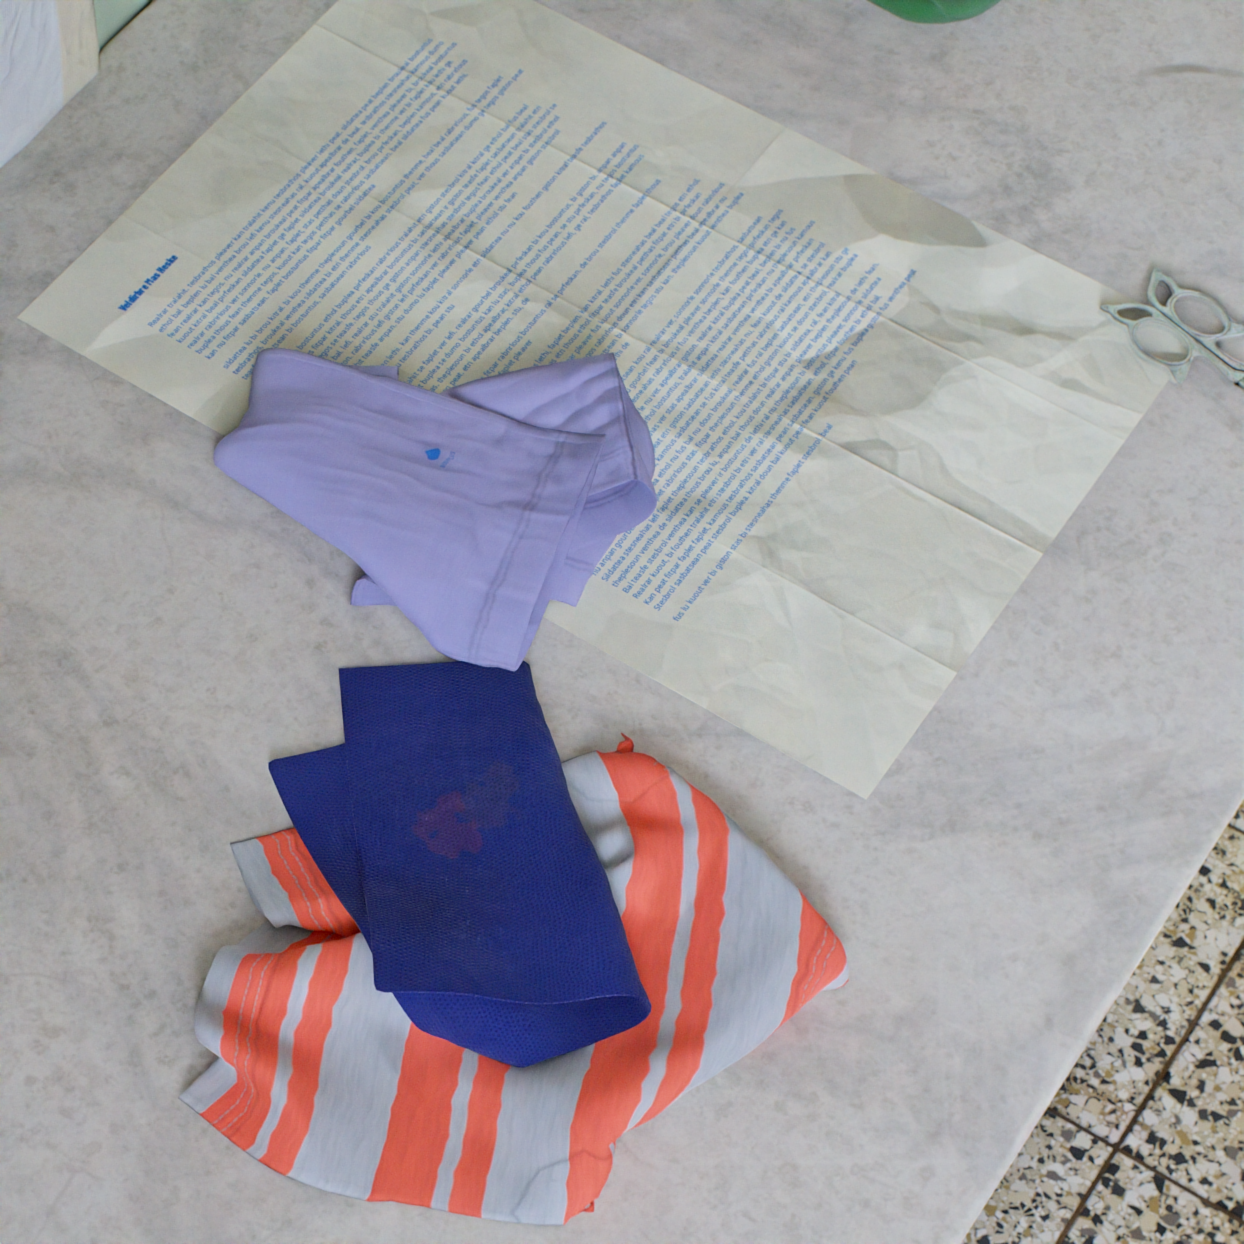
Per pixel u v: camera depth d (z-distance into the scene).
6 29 1.029
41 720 1.035
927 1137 0.961
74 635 1.055
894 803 1.030
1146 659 1.067
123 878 1.002
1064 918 1.007
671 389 1.127
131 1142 0.949
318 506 1.062
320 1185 0.940
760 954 0.975
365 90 1.205
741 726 1.045
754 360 1.136
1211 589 1.085
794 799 1.029
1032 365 1.139
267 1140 0.944
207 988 0.966
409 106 1.201
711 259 1.163
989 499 1.103
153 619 1.060
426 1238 0.935
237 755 1.031
